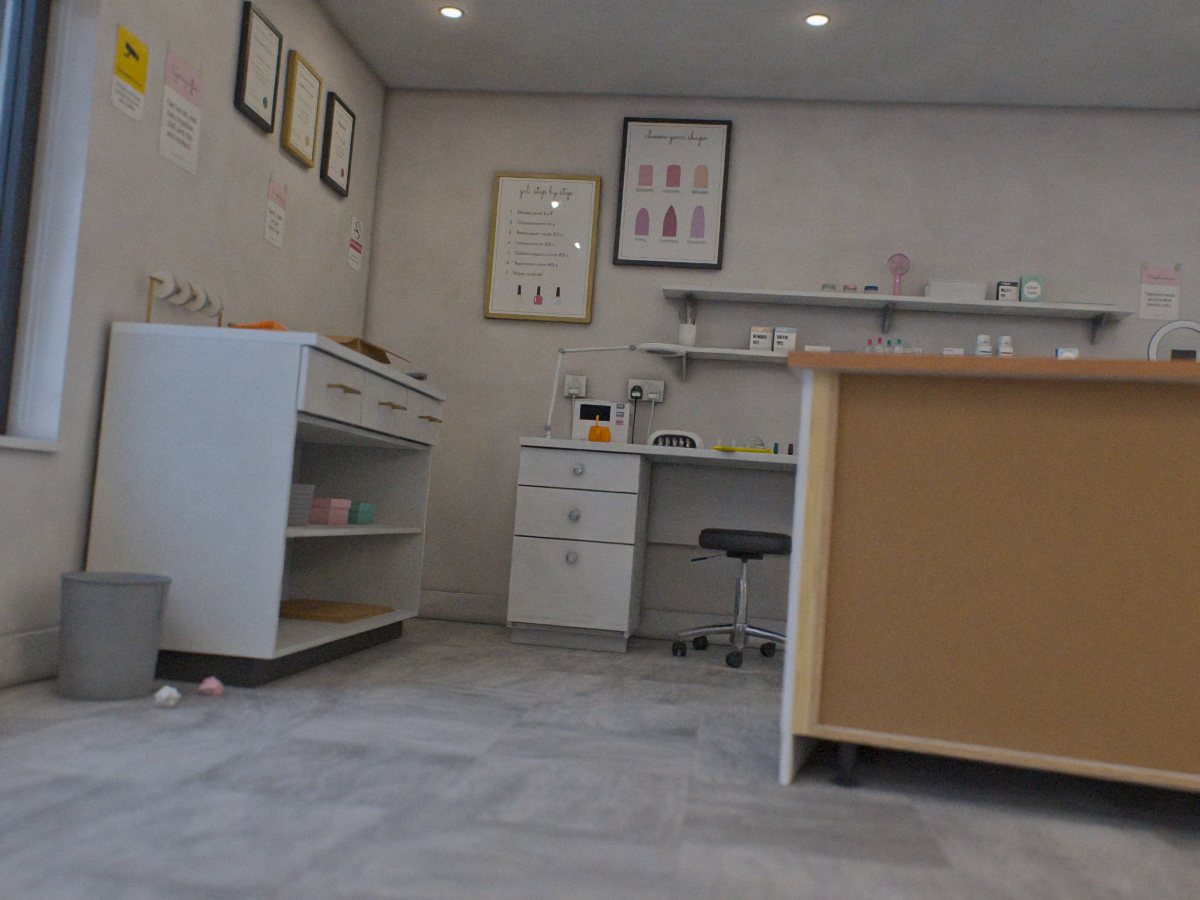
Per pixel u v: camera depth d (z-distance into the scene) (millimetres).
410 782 1955
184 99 3161
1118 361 1987
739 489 4500
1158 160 4457
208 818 1659
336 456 4076
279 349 2783
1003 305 4302
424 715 2570
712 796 2018
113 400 2825
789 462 3911
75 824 1587
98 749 2028
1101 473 2039
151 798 1742
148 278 3036
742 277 4619
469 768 2090
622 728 2594
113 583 2468
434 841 1628
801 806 1996
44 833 1538
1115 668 2006
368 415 3262
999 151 4532
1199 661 1965
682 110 4698
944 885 1607
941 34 3941
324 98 4180
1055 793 2266
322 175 4181
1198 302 4401
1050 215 4491
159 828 1595
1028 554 2067
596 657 3831
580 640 4043
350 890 1402
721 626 4060
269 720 2388
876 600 2147
